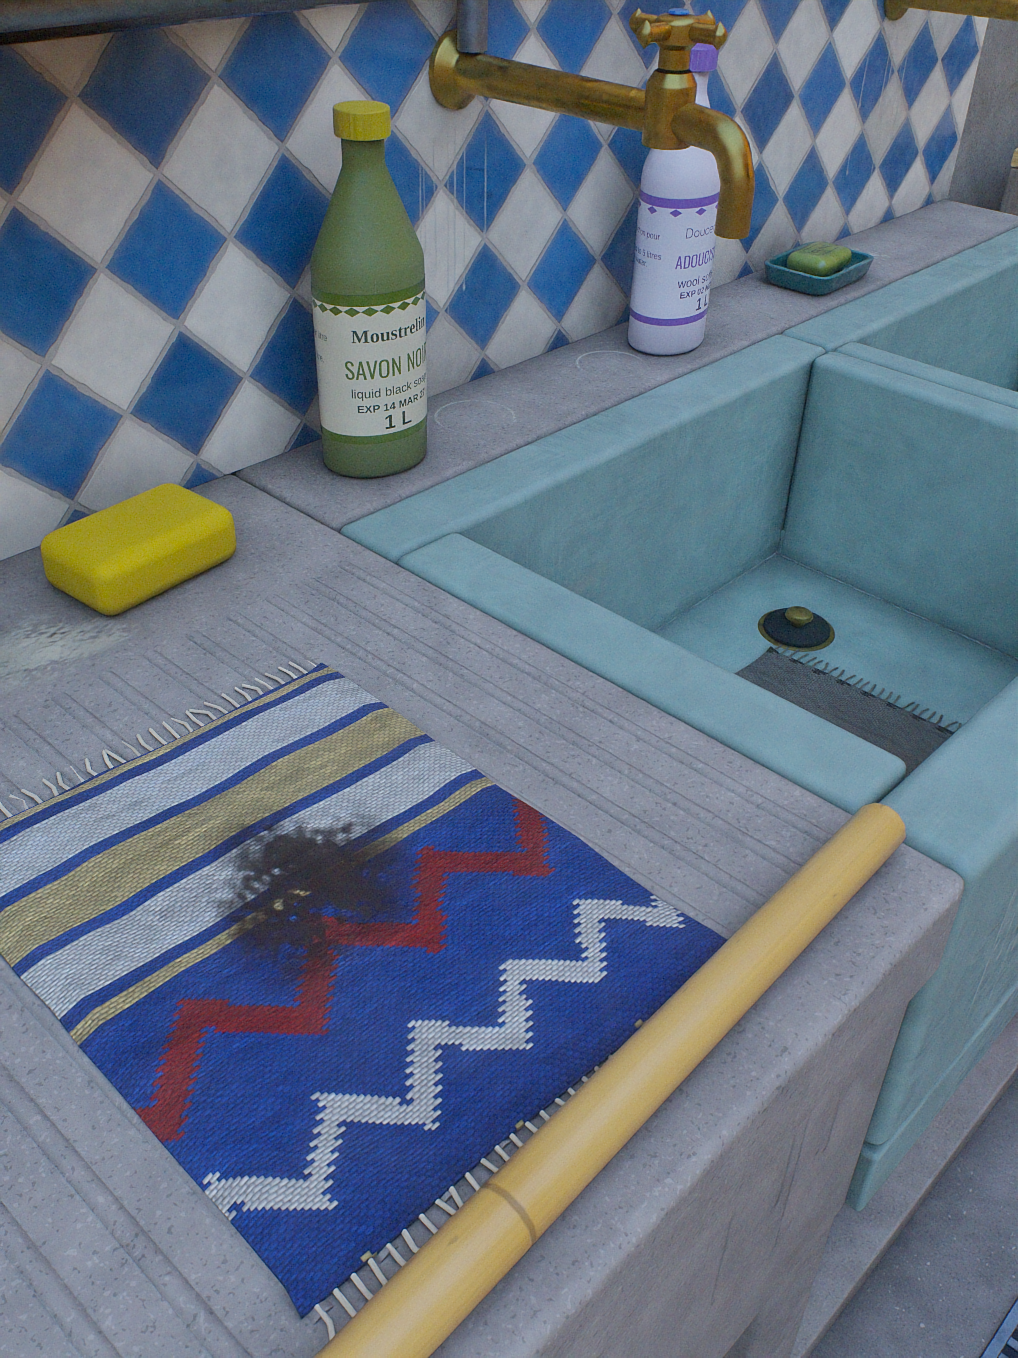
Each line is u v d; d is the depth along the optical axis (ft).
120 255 2.617
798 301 4.189
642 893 1.939
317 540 2.824
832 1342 4.076
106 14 2.299
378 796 2.095
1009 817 2.135
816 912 1.839
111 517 2.618
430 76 3.002
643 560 3.583
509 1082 1.646
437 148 3.119
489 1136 1.590
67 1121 1.610
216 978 1.774
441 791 2.109
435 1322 1.345
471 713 2.322
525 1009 1.744
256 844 1.991
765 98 4.029
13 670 2.394
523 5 3.128
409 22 2.900
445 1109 1.611
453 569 2.737
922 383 3.646
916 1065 2.352
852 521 3.934
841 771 2.214
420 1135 1.578
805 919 1.823
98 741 2.229
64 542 2.535
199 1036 1.693
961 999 2.404
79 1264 1.459
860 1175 2.534
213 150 2.671
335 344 2.866
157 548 2.550
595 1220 1.518
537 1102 1.634
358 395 2.931
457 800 2.091
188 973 1.780
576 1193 1.495
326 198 2.937
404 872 1.951
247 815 2.047
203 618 2.556
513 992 1.767
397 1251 1.480
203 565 2.659
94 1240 1.483
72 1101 1.634
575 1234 1.503
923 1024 2.263
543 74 2.847
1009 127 5.497
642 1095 1.576
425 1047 1.688
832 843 1.948
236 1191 1.518
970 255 4.634
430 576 2.722
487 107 3.183
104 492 2.833
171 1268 1.453
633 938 1.854
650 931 1.866
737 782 2.176
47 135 2.402
